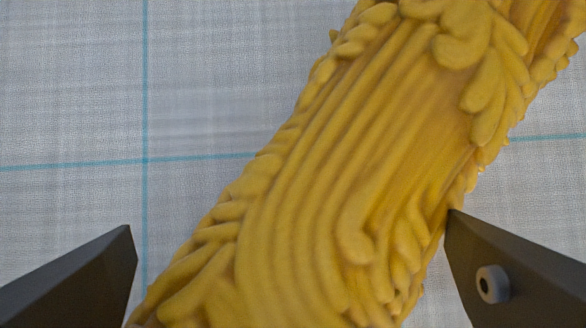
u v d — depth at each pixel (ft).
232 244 0.315
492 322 0.290
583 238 0.465
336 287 0.296
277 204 0.315
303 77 0.496
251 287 0.293
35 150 0.481
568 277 0.234
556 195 0.473
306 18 0.509
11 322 0.218
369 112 0.328
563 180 0.476
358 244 0.302
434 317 0.450
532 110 0.490
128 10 0.510
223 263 0.308
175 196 0.472
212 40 0.504
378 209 0.313
